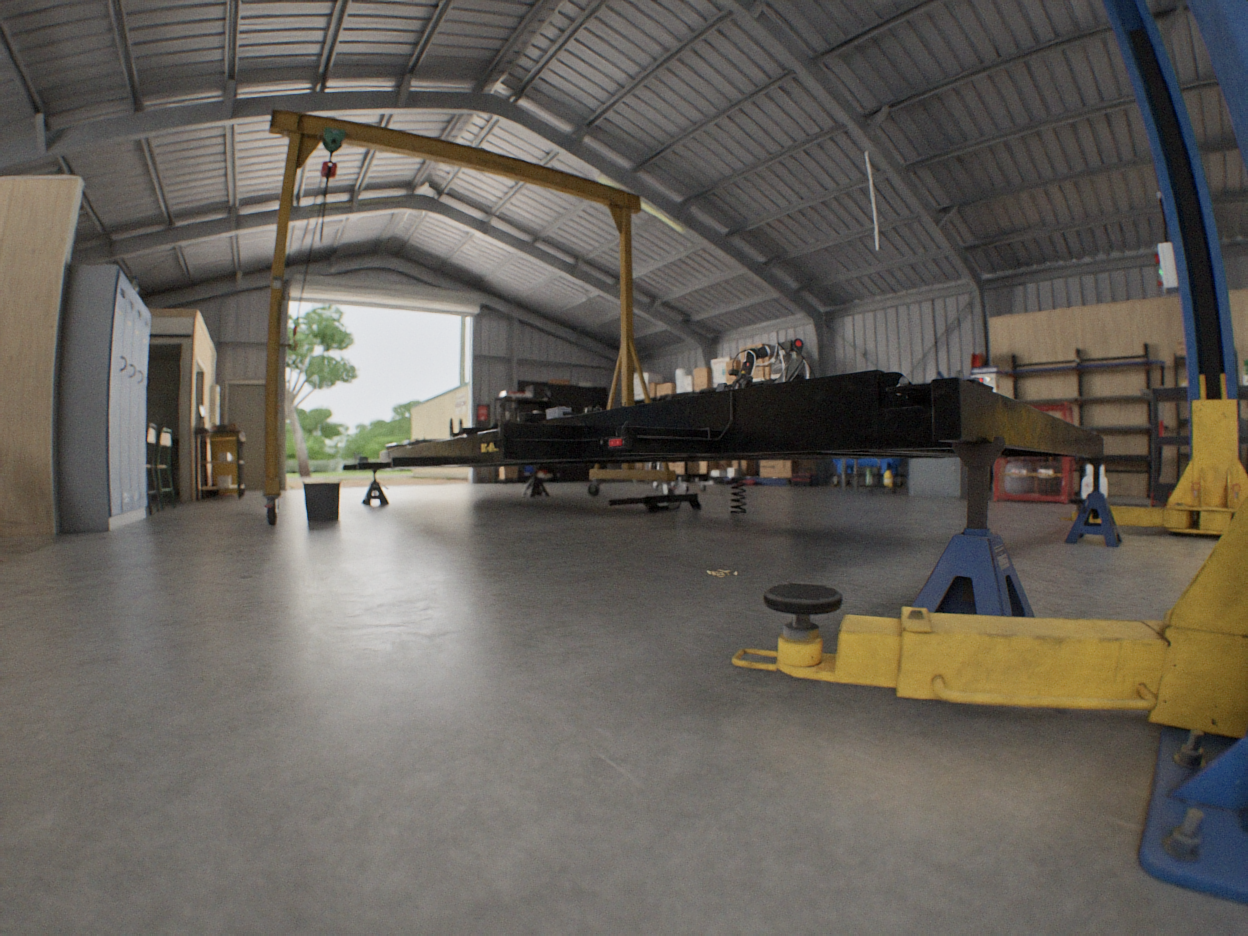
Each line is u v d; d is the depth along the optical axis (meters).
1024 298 6.226
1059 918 0.285
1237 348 3.801
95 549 2.072
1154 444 2.627
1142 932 0.236
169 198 5.132
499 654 1.031
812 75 4.117
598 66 4.898
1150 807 0.358
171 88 3.359
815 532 2.806
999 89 3.735
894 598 1.364
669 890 0.404
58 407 2.563
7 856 0.282
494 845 0.466
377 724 0.709
